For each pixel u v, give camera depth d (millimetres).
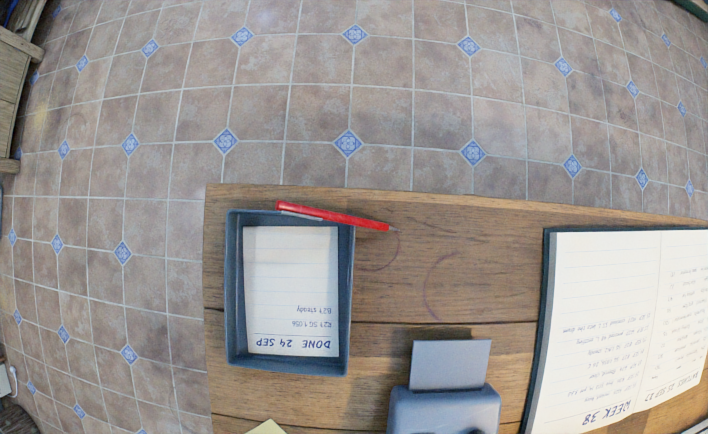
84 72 1099
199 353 1099
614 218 349
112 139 1099
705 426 314
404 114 1099
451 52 1099
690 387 330
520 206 349
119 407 1099
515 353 349
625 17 1099
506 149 1099
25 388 1099
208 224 349
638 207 1099
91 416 1100
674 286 327
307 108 1099
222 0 1099
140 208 1099
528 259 349
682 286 328
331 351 344
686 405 349
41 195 1100
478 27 1099
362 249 349
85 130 1099
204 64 1099
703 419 349
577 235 330
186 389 1099
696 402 349
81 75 1099
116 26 1099
